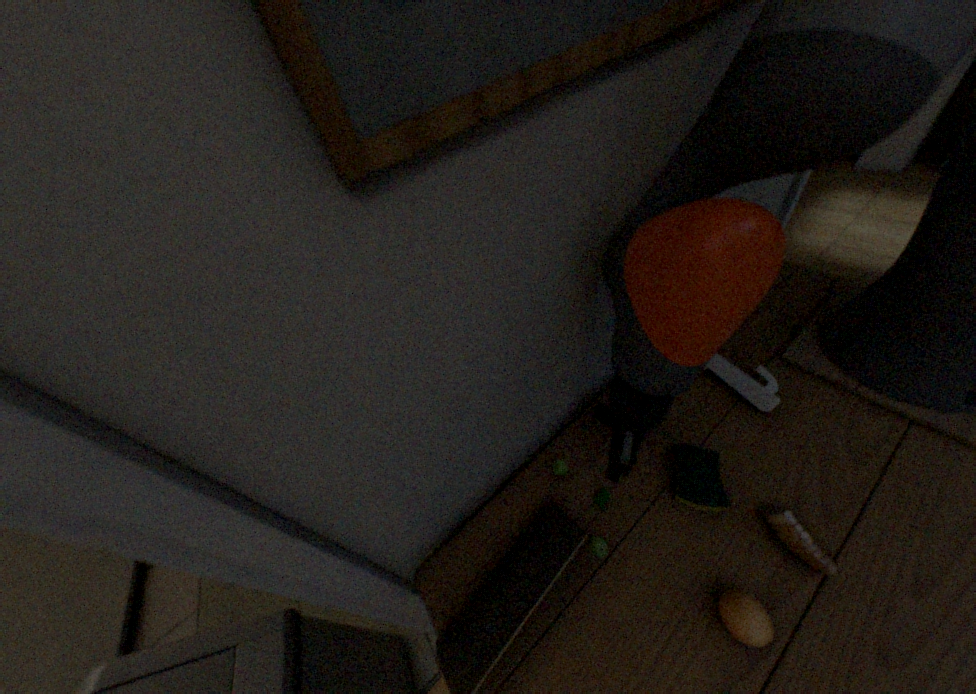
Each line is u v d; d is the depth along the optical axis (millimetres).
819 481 482
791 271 774
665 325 304
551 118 305
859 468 481
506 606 418
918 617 372
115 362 196
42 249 160
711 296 272
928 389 492
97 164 158
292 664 606
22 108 139
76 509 202
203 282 204
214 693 521
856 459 489
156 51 153
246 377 245
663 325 305
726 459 531
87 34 140
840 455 497
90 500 203
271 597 1270
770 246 259
